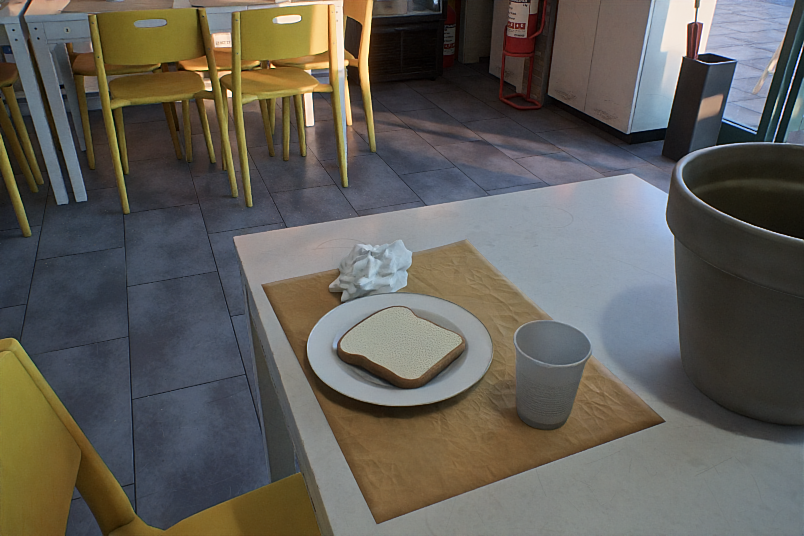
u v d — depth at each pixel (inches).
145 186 117.77
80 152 131.90
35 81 100.87
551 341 25.59
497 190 116.81
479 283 33.99
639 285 33.89
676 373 27.92
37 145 135.11
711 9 126.95
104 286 89.20
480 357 27.65
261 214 108.26
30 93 101.30
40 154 130.82
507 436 24.73
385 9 167.04
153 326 81.34
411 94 167.88
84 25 99.76
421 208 41.67
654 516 21.71
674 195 24.04
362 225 39.62
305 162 127.94
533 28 150.45
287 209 109.91
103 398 70.20
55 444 29.68
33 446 27.75
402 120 150.07
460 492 22.48
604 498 22.32
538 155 131.46
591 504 22.10
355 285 31.49
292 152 132.52
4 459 25.22
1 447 25.26
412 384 26.08
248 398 70.19
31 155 115.58
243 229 103.65
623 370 28.07
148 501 58.73
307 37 102.18
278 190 116.53
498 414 25.73
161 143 136.58
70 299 86.47
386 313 30.08
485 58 200.92
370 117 128.96
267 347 30.36
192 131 143.04
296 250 36.95
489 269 35.20
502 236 38.46
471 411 25.87
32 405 28.51
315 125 146.87
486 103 161.39
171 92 105.81
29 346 77.90
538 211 41.34
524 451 24.09
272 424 43.51
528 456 23.88
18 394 27.63
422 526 21.32
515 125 147.22
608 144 136.87
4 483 24.64
